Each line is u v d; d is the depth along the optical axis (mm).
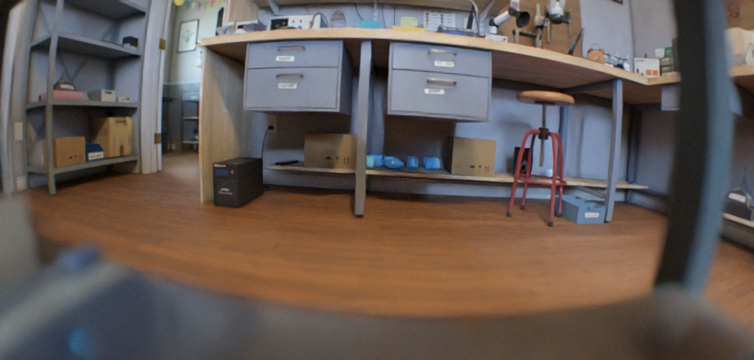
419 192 1976
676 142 236
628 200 1863
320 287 739
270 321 207
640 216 1445
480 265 900
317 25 1452
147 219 1060
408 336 202
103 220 953
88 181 1587
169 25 3921
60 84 1184
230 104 1618
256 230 1107
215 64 1399
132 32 1911
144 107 1978
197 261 786
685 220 217
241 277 739
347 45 1369
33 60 1101
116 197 1306
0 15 228
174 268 717
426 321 221
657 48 1497
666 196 1436
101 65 1821
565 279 769
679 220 227
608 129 1876
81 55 1550
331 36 1233
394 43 1261
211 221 1149
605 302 221
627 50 1784
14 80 963
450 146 1766
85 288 181
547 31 1760
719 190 186
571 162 1922
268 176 2001
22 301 124
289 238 1059
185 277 684
